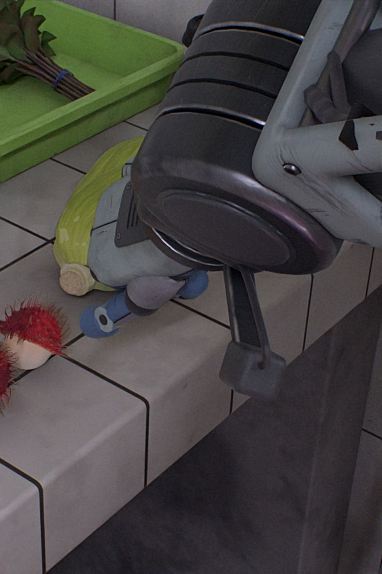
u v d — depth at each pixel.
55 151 1.000
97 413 0.727
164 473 1.291
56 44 1.186
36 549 0.695
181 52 1.084
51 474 0.681
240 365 0.434
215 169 0.360
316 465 1.136
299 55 0.347
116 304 0.567
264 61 0.371
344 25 0.344
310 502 1.165
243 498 1.224
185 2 1.108
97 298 0.831
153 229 0.471
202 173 0.362
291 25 0.373
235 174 0.359
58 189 0.958
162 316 0.817
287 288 0.855
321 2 0.357
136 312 0.556
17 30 1.070
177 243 0.470
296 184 0.344
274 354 0.438
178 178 0.370
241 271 0.446
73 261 0.801
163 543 1.352
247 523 1.238
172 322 0.811
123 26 1.130
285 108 0.335
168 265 0.510
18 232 0.900
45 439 0.704
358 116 0.306
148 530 1.360
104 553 1.442
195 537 1.308
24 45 1.077
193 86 0.378
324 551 1.264
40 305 0.757
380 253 0.973
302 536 1.192
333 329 1.039
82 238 0.797
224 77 0.372
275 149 0.335
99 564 1.460
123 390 0.747
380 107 0.322
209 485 1.250
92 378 0.755
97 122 1.030
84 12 1.155
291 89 0.337
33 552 0.694
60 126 0.969
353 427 1.183
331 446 1.150
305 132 0.322
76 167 0.991
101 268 0.547
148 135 0.386
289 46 0.371
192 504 1.284
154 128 0.385
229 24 0.383
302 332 0.901
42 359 0.740
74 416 0.723
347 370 1.104
